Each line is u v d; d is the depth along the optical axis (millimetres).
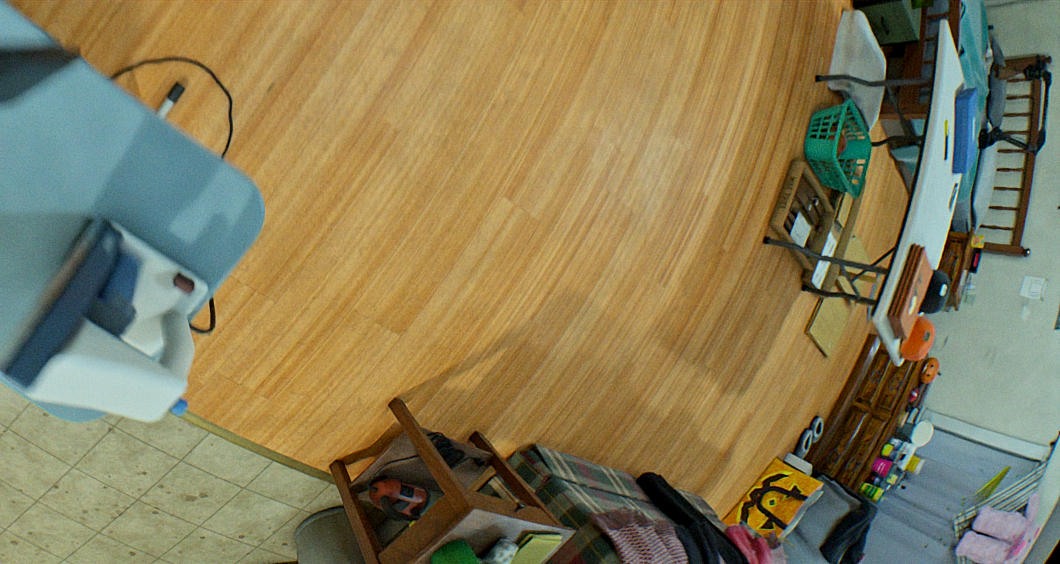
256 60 1416
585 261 1331
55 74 450
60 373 290
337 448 1262
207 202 532
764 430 1143
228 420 1281
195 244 526
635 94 1399
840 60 1376
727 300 1280
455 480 850
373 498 1032
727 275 1296
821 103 1378
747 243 1310
